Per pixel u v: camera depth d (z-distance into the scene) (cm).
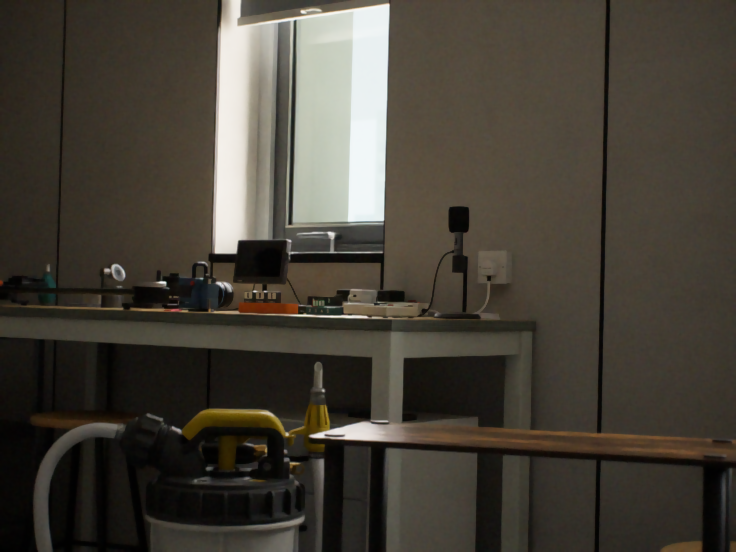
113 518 416.4
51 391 436.5
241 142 404.1
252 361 382.8
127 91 418.8
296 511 229.1
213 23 396.8
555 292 323.1
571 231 321.0
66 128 436.2
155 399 406.6
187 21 403.5
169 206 405.7
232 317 304.4
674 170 305.2
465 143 340.5
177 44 405.8
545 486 323.1
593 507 315.0
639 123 311.0
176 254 403.1
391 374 277.7
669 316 304.8
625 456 174.9
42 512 227.0
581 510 316.9
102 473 356.9
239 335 304.6
